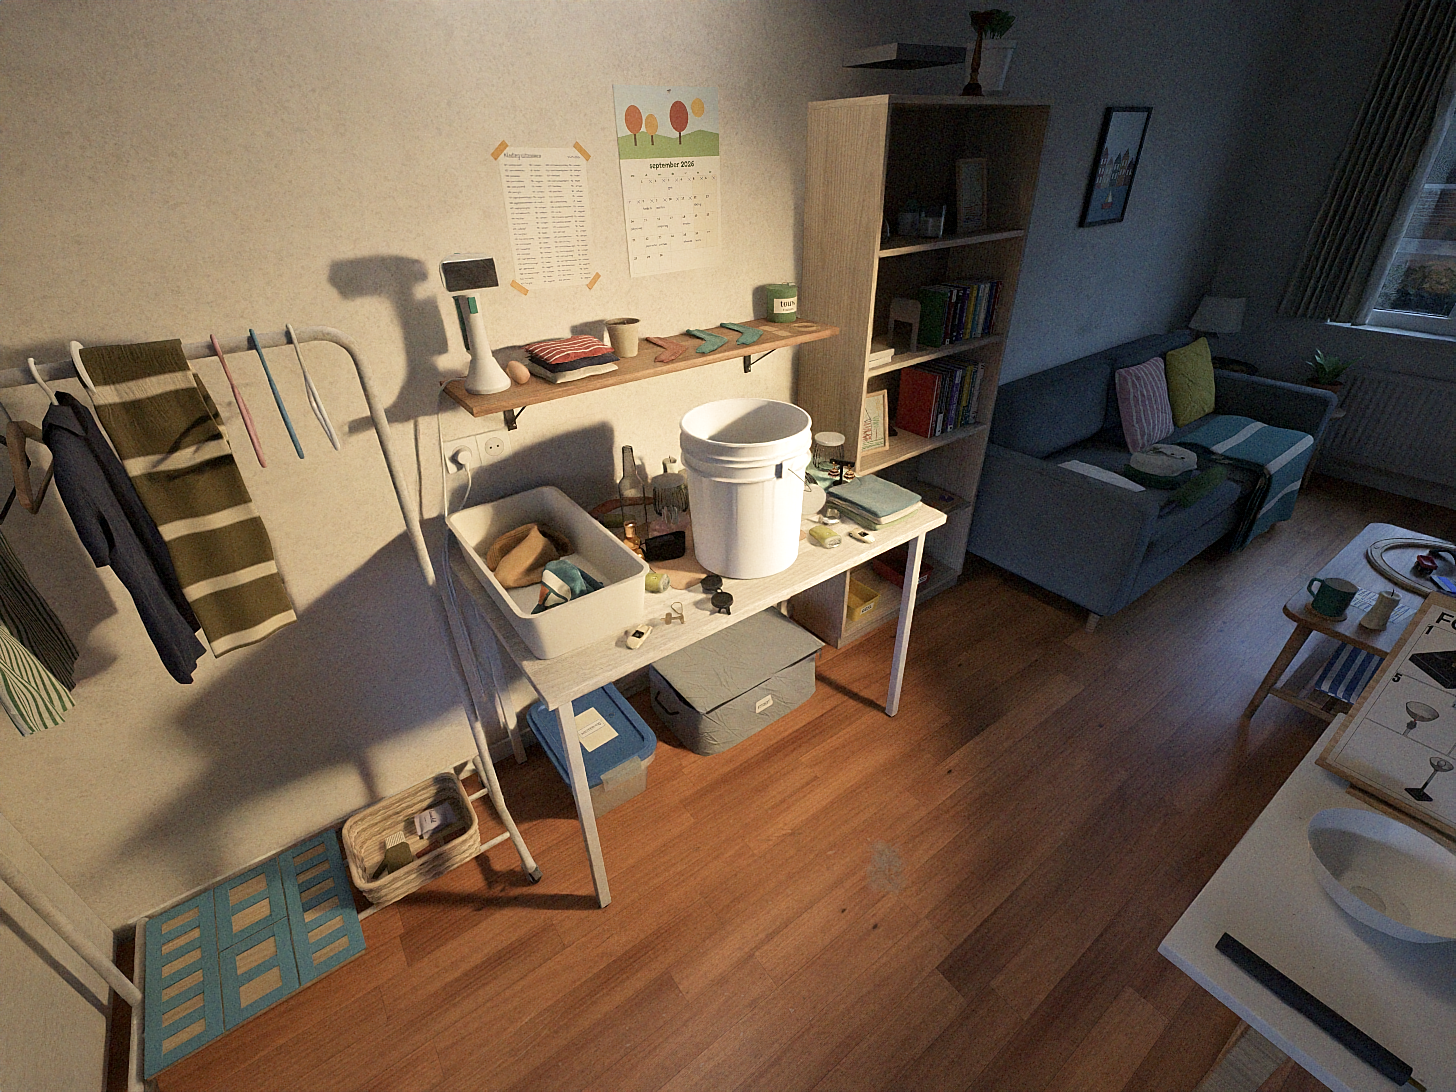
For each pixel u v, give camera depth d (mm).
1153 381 3052
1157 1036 1439
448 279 1299
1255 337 3821
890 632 2653
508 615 1431
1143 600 2790
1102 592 2454
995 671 2442
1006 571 3005
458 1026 1492
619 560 1509
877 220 1770
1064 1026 1460
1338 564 2189
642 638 1386
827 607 2531
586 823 1529
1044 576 2628
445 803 1847
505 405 1425
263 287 1297
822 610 2565
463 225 1458
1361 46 3133
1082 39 2383
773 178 1869
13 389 1151
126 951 1654
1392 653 1062
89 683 1397
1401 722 1045
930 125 2115
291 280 1318
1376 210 3198
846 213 1847
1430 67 2932
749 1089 1378
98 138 1090
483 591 1574
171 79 1111
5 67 1005
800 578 1585
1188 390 3256
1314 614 1962
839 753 2132
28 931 1329
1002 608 2769
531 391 1472
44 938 1369
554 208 1554
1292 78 3355
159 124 1124
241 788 1685
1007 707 2285
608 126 1552
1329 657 2232
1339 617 1942
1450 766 1003
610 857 1839
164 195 1163
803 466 1487
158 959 1523
